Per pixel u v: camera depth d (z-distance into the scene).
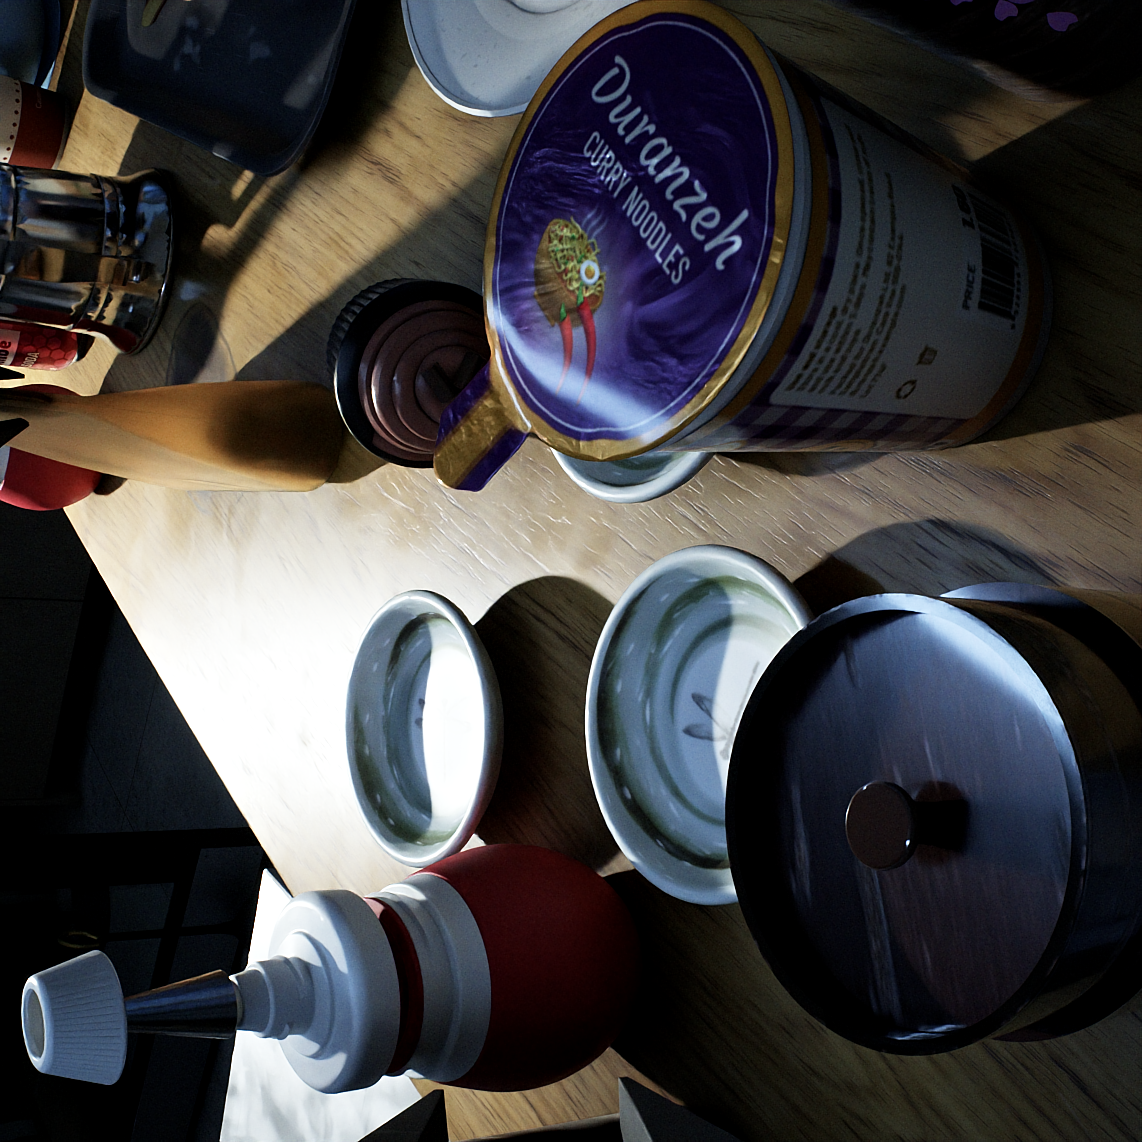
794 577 0.385
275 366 0.642
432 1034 0.377
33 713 3.381
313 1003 0.369
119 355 0.810
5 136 0.899
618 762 0.413
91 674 3.502
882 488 0.362
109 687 3.434
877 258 0.269
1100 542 0.310
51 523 3.166
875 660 0.234
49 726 3.424
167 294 0.751
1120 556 0.306
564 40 0.460
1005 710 0.212
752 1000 0.389
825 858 0.240
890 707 0.230
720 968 0.399
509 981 0.383
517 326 0.310
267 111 0.660
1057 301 0.321
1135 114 0.304
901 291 0.277
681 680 0.406
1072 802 0.195
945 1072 0.335
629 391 0.279
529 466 0.483
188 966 2.707
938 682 0.223
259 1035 0.369
